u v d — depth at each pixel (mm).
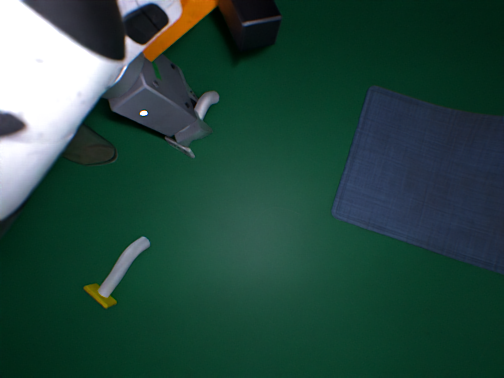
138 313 365
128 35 186
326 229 377
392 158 384
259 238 376
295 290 367
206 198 383
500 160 383
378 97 396
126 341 361
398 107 394
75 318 365
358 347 357
